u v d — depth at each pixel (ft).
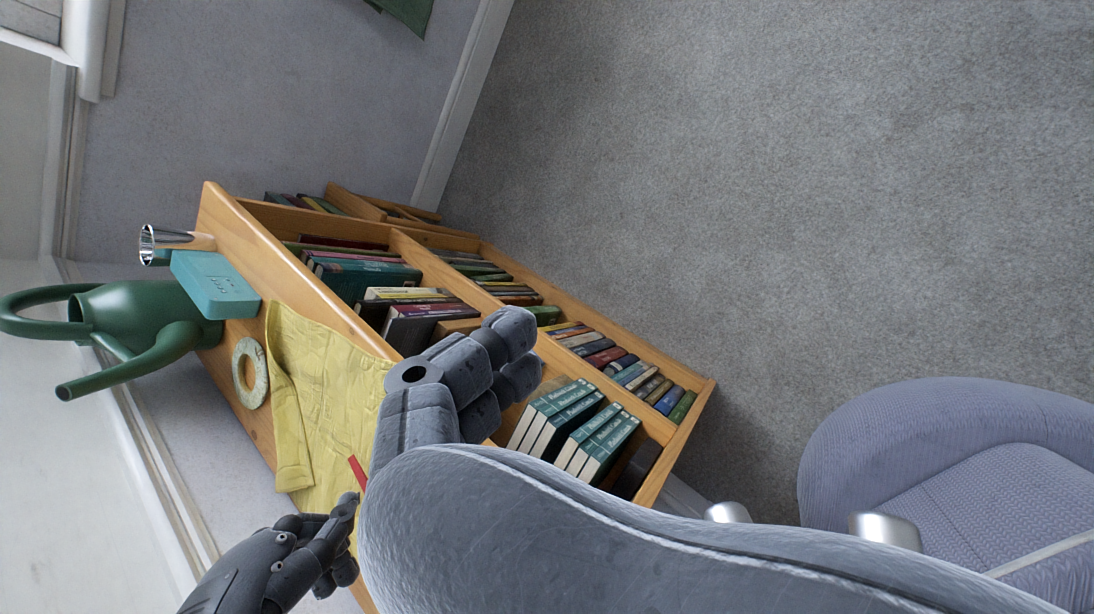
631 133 3.549
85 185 2.492
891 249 2.641
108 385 1.472
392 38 3.464
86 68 2.197
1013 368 2.364
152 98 2.524
